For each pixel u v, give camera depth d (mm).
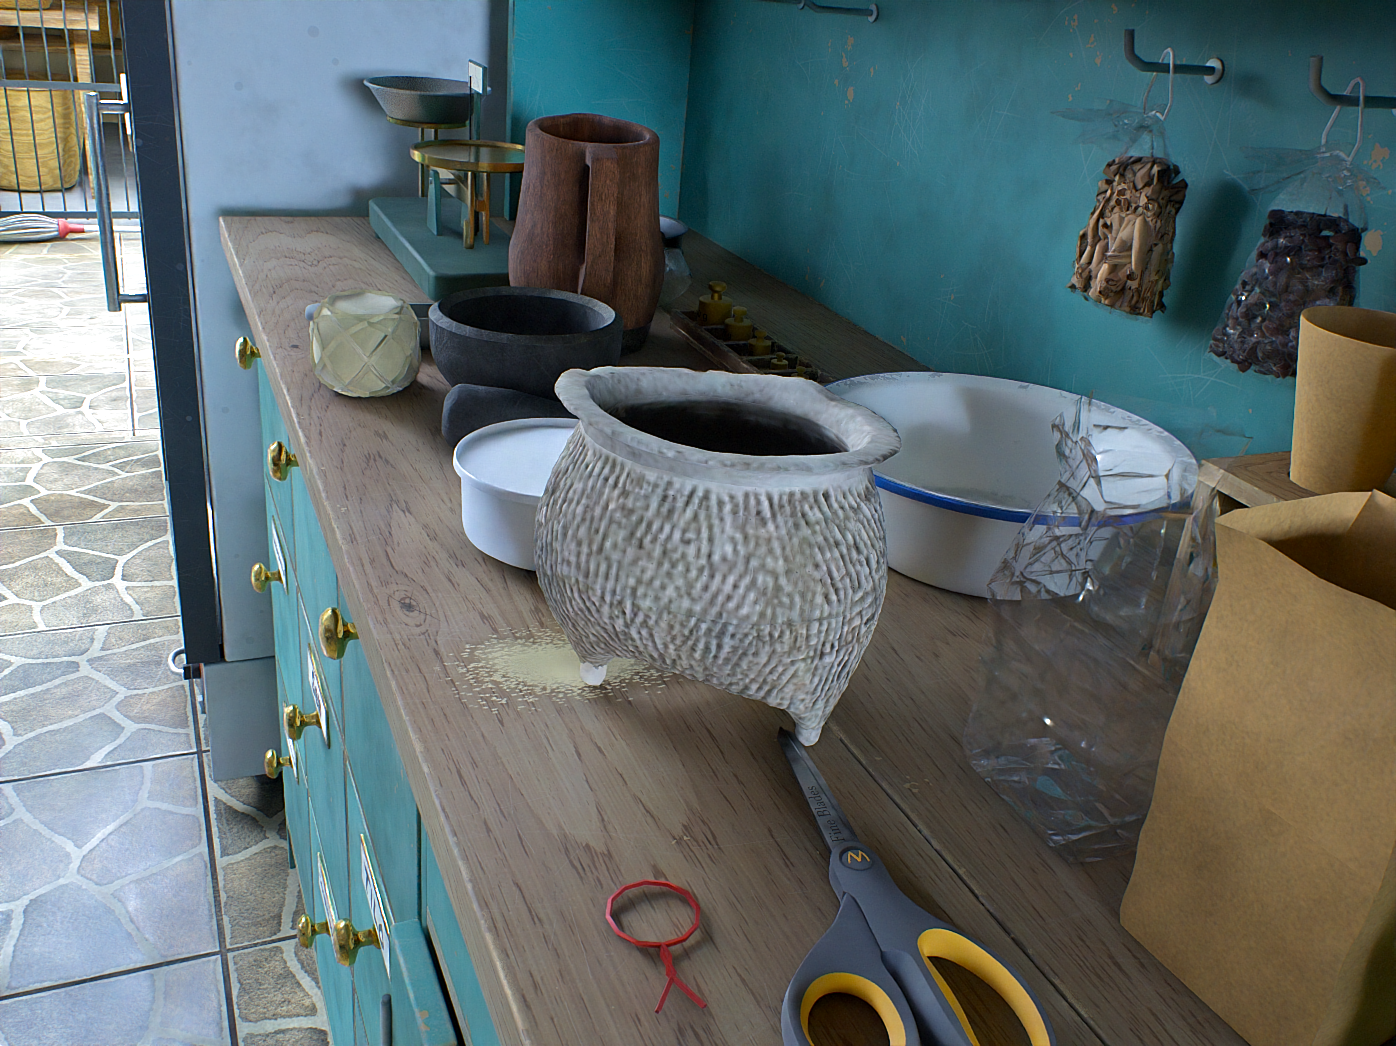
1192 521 620
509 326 943
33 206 5143
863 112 1161
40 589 2389
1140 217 785
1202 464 611
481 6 1545
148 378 3462
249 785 1916
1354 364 545
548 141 980
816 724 553
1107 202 807
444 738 545
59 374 3431
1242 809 415
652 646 524
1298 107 732
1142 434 782
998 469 843
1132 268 793
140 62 1430
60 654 2195
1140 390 870
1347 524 434
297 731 1152
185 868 1742
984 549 681
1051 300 946
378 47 1519
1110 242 805
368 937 925
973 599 708
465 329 836
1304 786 391
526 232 1018
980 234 1018
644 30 1461
